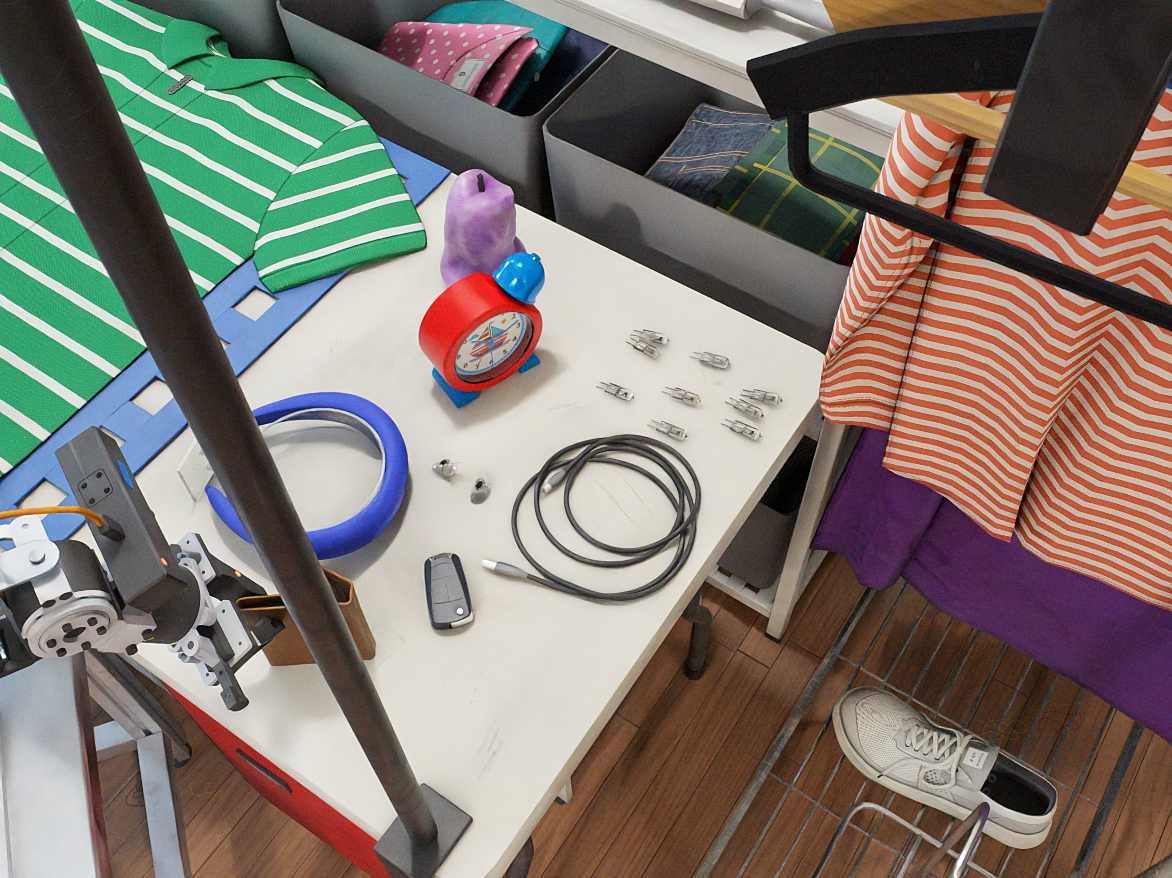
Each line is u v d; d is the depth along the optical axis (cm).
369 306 117.9
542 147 128.2
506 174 132.5
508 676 95.0
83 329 115.4
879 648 174.9
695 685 172.0
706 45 102.0
